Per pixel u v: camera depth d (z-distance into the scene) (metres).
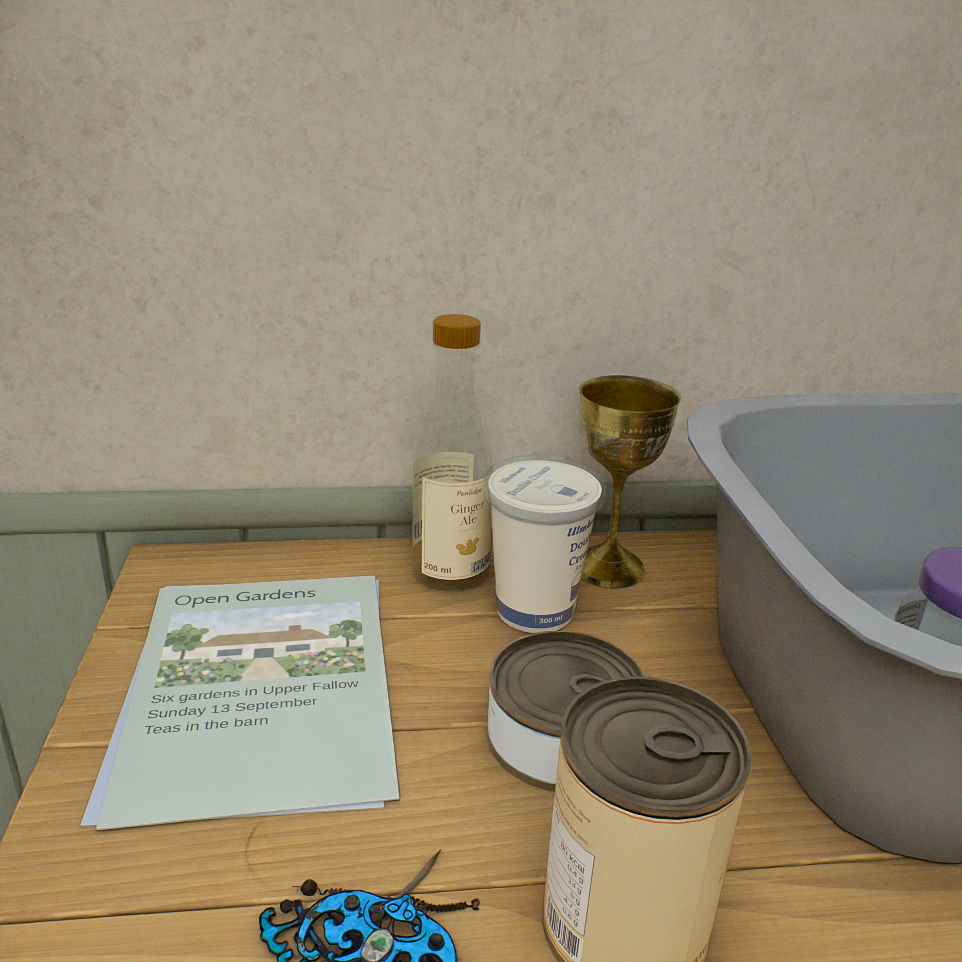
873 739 0.416
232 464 0.673
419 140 0.584
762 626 0.502
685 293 0.653
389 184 0.594
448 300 0.635
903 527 0.641
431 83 0.569
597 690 0.384
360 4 0.545
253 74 0.555
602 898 0.354
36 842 0.435
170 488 0.676
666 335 0.666
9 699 0.741
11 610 0.703
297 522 0.695
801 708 0.464
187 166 0.575
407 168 0.591
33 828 0.443
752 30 0.577
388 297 0.629
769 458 0.606
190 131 0.566
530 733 0.466
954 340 0.695
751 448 0.597
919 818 0.426
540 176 0.603
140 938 0.392
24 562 0.685
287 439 0.669
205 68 0.551
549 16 0.560
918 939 0.406
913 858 0.447
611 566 0.657
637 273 0.642
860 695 0.411
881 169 0.628
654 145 0.603
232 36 0.545
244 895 0.413
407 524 0.709
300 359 0.642
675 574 0.674
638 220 0.624
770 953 0.397
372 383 0.657
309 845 0.440
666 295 0.652
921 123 0.616
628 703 0.380
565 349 0.662
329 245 0.608
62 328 0.613
